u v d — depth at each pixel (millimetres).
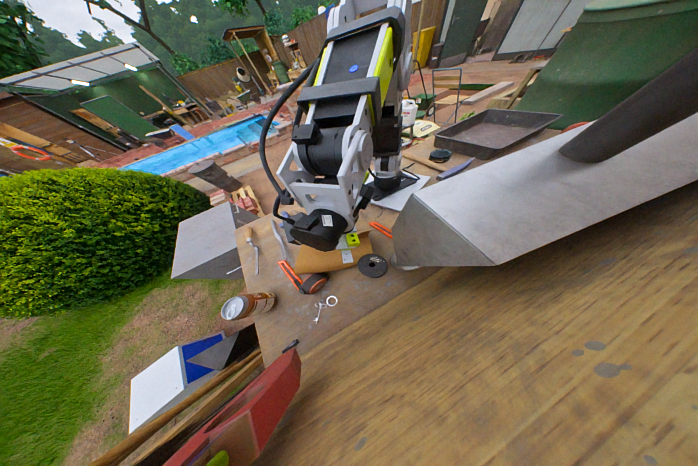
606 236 96
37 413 1068
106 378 1117
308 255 376
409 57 189
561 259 100
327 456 58
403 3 124
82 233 1211
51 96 5441
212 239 1025
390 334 143
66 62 4561
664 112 60
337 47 142
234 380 325
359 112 126
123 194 1479
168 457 117
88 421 979
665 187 73
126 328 1336
